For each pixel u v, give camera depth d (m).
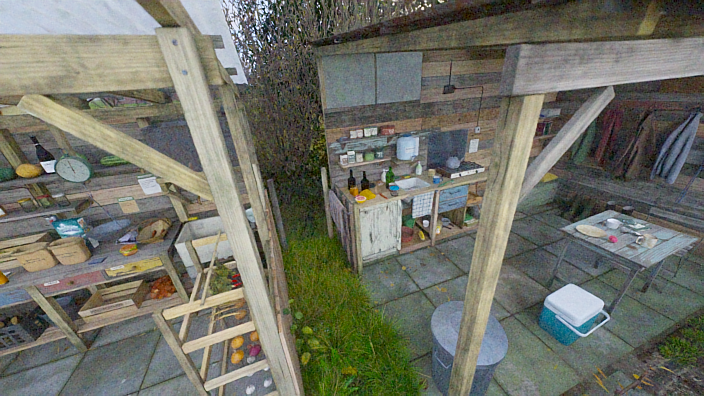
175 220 2.666
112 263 2.034
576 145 3.573
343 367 1.996
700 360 1.902
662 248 2.021
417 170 3.348
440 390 1.796
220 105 2.303
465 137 3.531
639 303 2.371
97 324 2.264
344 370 1.937
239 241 0.929
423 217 3.795
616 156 3.234
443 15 0.882
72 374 2.094
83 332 2.243
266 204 2.443
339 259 3.118
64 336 2.180
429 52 2.863
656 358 1.928
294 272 2.822
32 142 2.050
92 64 0.667
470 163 3.359
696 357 1.922
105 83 0.690
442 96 3.148
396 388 1.751
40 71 0.640
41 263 1.985
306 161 4.198
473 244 3.332
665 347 1.988
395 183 3.205
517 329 2.203
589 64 0.710
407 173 3.425
